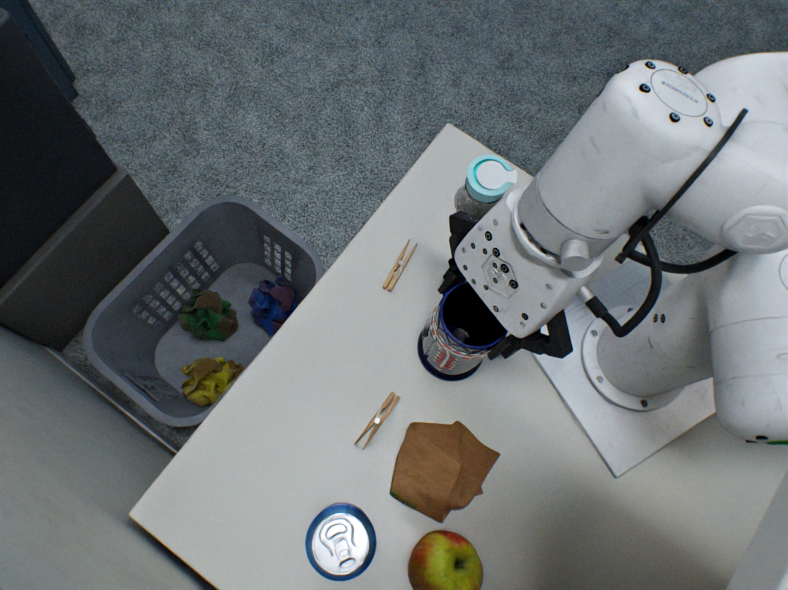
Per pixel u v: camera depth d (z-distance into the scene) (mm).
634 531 715
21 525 490
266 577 684
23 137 1119
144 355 1598
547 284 501
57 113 1155
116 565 563
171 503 703
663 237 1818
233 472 716
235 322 1650
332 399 745
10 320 1374
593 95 1956
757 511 727
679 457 743
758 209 382
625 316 710
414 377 758
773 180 374
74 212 1373
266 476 716
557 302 506
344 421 738
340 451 728
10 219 1216
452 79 1952
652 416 748
